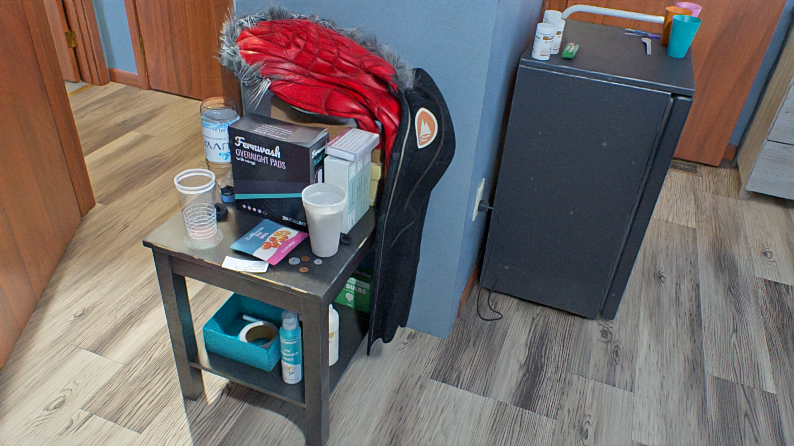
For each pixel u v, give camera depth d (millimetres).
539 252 1955
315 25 1440
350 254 1376
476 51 1417
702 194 2802
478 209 1795
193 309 1980
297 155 1328
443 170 1460
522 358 1887
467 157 1569
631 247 1826
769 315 2124
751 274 2316
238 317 1730
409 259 1583
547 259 1957
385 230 1480
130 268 2131
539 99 1695
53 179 2080
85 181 2350
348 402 1709
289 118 1498
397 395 1739
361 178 1431
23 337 1837
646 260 2351
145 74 3349
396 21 1450
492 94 1573
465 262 1885
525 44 1923
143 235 2293
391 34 1472
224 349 1591
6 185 1760
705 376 1870
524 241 1954
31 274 1905
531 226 1916
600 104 1641
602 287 1936
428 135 1402
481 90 1461
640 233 1792
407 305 1685
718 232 2545
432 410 1703
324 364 1414
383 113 1373
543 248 1942
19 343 1817
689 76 1613
